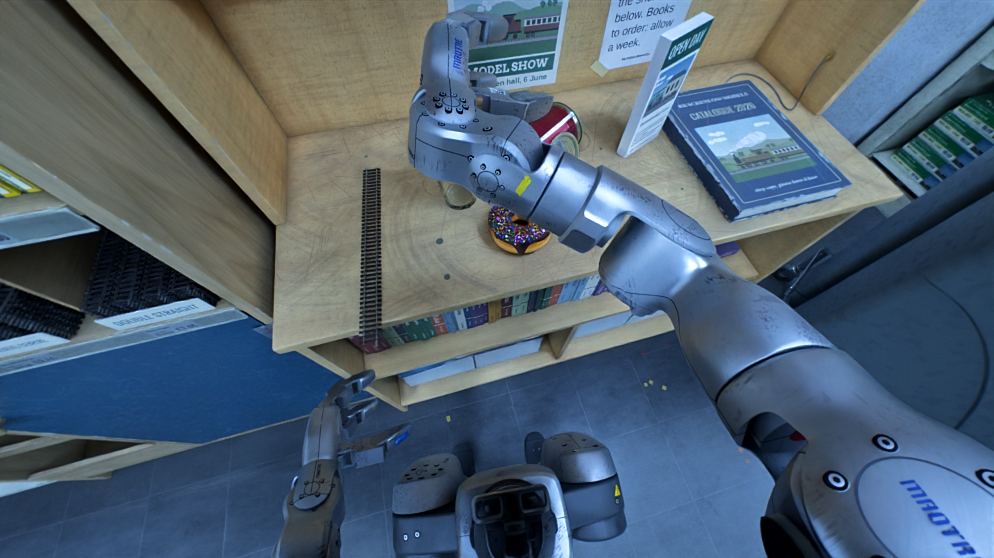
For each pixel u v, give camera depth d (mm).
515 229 530
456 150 250
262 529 1025
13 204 302
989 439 748
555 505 417
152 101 405
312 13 530
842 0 643
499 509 379
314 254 561
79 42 331
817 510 126
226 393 758
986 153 805
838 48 665
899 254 777
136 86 387
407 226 589
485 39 366
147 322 478
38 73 287
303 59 578
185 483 1078
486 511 366
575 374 1245
